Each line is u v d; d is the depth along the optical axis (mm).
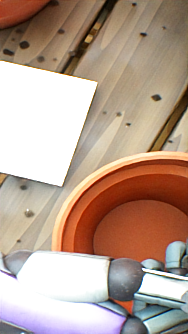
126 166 439
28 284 334
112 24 552
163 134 1106
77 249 469
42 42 554
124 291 326
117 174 455
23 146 528
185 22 548
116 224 530
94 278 327
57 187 543
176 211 527
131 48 549
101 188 457
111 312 329
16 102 531
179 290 322
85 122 546
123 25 551
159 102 543
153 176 464
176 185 479
